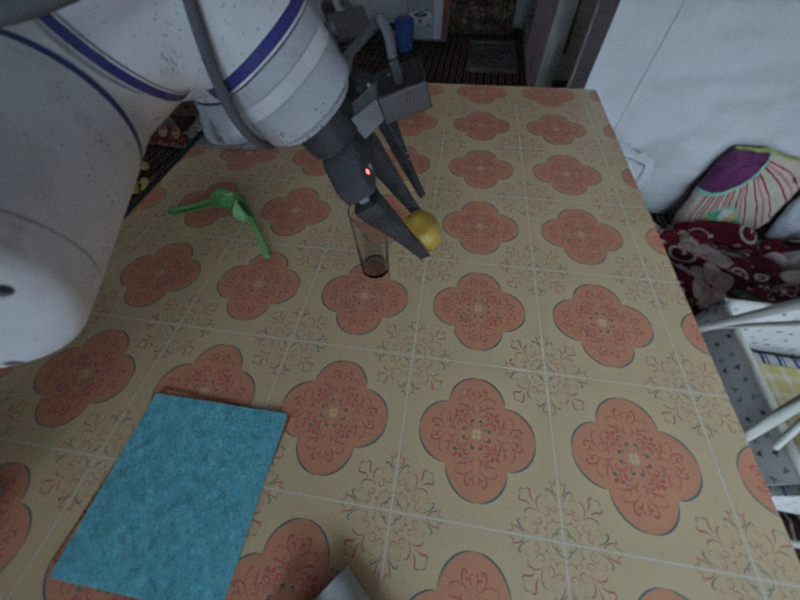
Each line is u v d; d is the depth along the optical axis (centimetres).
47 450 48.3
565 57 273.0
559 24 224.9
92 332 60.0
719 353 84.4
